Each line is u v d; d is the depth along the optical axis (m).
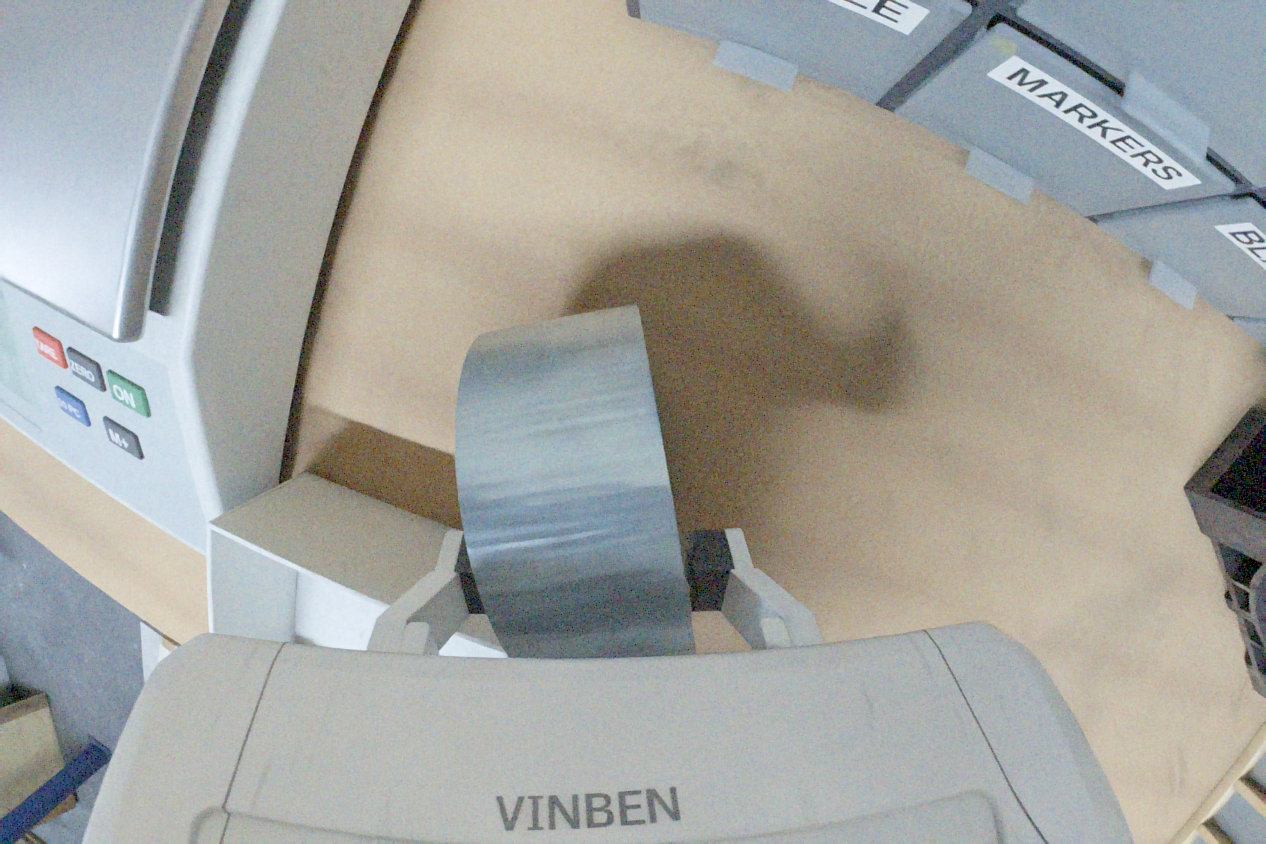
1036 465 0.219
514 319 0.225
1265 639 0.195
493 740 0.087
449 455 0.238
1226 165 0.108
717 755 0.087
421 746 0.085
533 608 0.122
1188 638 0.229
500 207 0.216
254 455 0.209
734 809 0.078
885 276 0.210
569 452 0.122
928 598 0.235
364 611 0.253
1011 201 0.199
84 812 1.781
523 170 0.213
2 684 1.585
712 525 0.235
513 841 0.072
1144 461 0.214
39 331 0.163
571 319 0.154
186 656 0.092
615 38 0.200
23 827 1.148
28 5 0.110
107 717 1.554
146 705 0.080
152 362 0.156
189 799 0.068
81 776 1.460
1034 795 0.073
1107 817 0.063
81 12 0.110
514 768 0.083
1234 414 0.204
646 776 0.083
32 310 0.160
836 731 0.090
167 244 0.145
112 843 0.057
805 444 0.225
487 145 0.212
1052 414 0.214
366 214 0.221
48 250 0.125
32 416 0.202
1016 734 0.084
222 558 0.188
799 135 0.202
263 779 0.074
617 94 0.204
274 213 0.172
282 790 0.073
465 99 0.209
